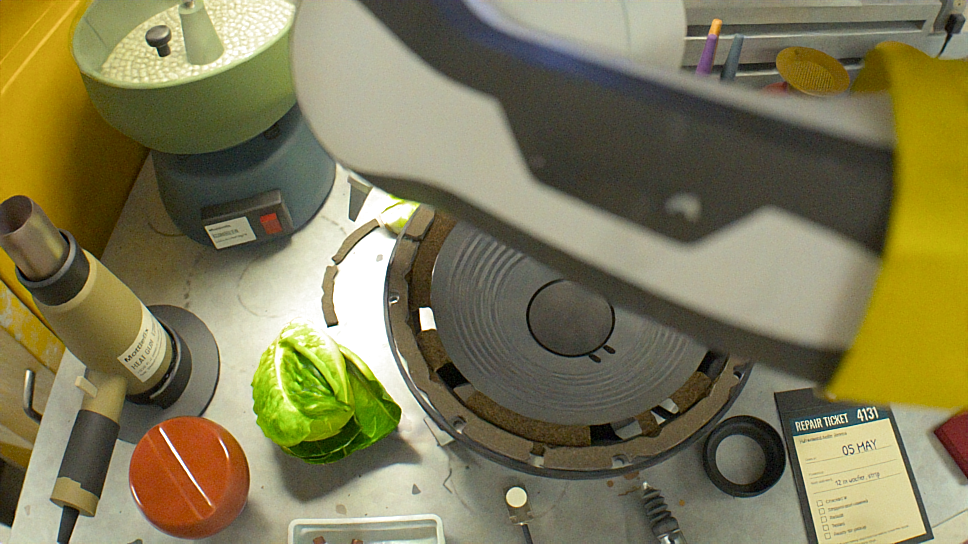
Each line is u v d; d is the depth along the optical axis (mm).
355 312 506
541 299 477
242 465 306
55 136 461
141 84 387
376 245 578
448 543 340
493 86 144
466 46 151
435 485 380
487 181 148
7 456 590
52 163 450
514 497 374
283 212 526
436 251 443
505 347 415
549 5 206
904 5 769
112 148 570
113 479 302
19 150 400
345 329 489
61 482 234
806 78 684
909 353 93
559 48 147
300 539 314
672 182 119
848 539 353
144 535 274
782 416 458
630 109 126
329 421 360
